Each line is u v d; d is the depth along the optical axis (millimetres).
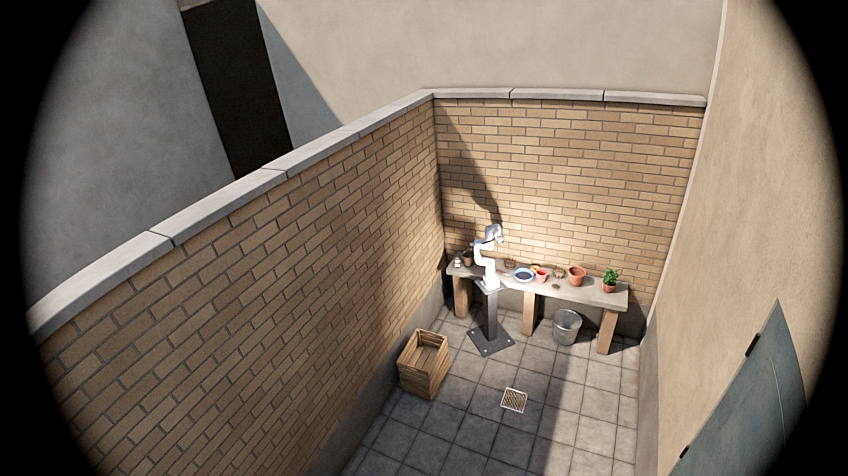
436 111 3115
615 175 2743
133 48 3566
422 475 2584
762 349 1074
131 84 3642
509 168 3099
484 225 3522
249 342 1713
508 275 3394
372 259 2613
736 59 1656
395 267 2953
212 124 4676
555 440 2702
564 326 3622
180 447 1411
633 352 3304
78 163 3285
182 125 4299
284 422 2009
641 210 2788
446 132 3182
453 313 3998
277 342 1886
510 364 3362
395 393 3217
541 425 2823
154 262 1248
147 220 4088
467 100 2946
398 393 3214
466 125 3067
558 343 3511
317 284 2113
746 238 1366
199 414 1490
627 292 3052
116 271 1106
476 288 4008
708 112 2156
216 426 1579
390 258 2851
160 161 4124
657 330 2747
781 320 985
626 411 2819
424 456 2708
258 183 1628
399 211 2867
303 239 1953
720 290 1573
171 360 1350
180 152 4339
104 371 1107
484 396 3107
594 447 2610
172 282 1323
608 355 3315
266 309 1785
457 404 3067
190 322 1413
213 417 1559
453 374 3331
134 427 1218
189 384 1434
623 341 3429
